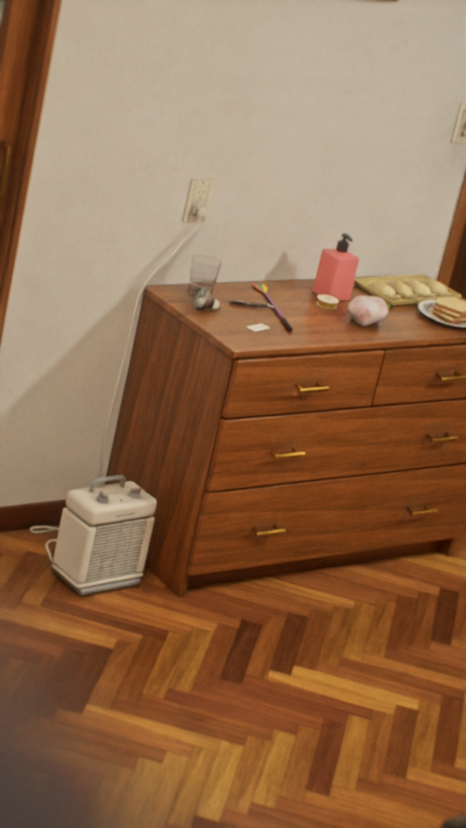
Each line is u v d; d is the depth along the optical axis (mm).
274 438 5283
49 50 4908
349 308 5440
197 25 5140
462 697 5198
